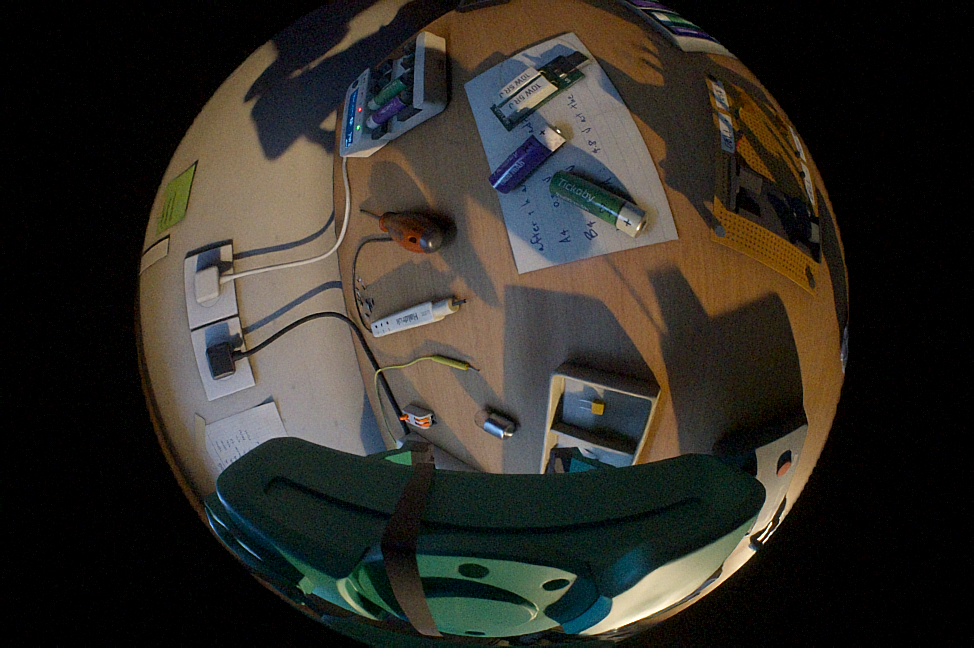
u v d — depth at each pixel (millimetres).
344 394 358
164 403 114
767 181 68
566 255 157
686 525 52
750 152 69
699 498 62
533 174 156
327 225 338
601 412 157
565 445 181
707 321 116
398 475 93
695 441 127
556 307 170
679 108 92
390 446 366
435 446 284
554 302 170
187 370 170
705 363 120
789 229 65
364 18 263
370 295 297
